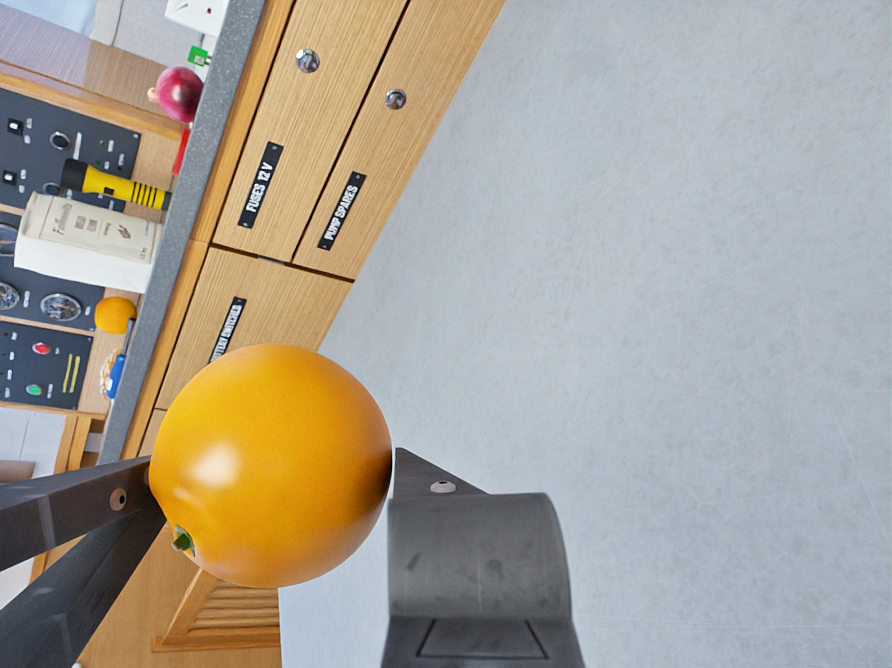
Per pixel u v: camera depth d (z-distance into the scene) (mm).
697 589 255
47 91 962
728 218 277
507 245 428
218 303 963
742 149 278
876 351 214
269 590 1720
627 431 304
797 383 236
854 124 236
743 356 258
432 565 65
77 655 109
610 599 292
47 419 2056
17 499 99
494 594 63
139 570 1940
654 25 343
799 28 265
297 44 718
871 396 213
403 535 67
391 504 70
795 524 226
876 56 234
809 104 254
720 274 275
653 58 339
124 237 994
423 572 64
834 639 208
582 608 306
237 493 110
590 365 335
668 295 298
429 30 740
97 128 1020
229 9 665
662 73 331
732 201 277
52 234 930
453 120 540
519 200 426
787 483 232
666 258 304
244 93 744
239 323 1002
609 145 356
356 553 537
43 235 923
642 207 324
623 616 284
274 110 767
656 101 331
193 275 915
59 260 944
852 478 213
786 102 263
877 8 237
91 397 1455
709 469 261
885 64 230
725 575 246
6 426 1997
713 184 288
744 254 267
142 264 986
